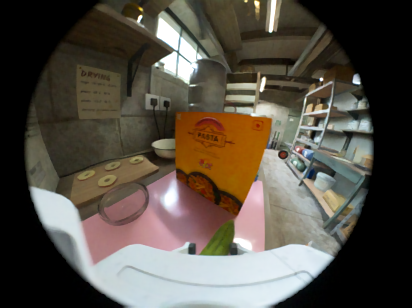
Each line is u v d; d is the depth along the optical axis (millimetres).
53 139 161
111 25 122
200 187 225
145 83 417
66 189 145
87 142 265
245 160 142
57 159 177
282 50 1150
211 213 181
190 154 222
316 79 1458
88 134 264
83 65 178
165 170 332
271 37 866
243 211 184
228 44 937
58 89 143
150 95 425
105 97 282
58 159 180
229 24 627
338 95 890
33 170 65
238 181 157
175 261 56
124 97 353
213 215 176
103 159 332
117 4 151
